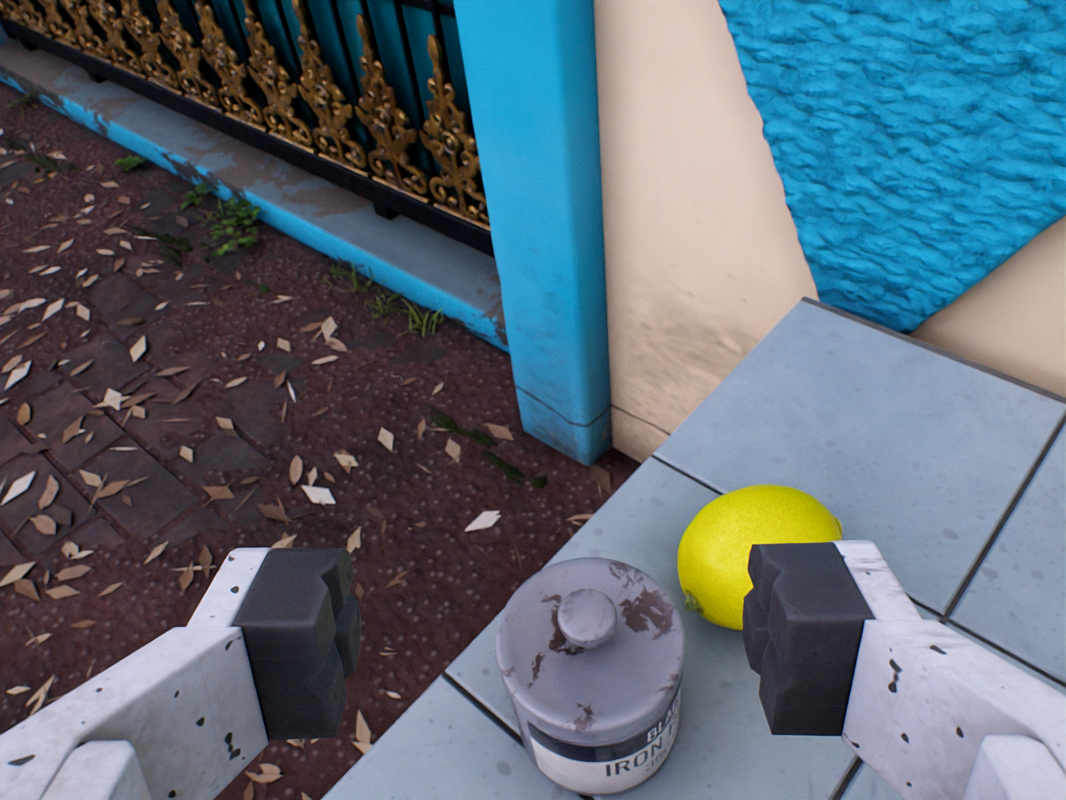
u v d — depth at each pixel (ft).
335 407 3.957
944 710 0.269
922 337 2.177
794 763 1.340
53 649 3.190
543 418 3.530
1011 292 1.935
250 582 0.321
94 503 3.711
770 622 0.317
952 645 0.277
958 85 1.648
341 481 3.628
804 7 1.764
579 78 2.332
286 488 3.640
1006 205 1.723
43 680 3.103
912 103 1.725
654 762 1.299
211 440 3.893
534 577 1.297
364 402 3.953
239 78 4.906
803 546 0.333
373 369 4.109
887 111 1.772
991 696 0.253
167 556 3.450
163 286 4.805
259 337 4.382
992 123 1.651
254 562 0.333
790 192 2.060
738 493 1.472
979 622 1.471
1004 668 0.265
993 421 1.776
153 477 3.769
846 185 1.940
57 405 4.181
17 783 0.233
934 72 1.664
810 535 1.380
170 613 3.249
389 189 4.512
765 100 1.959
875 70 1.732
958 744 0.267
